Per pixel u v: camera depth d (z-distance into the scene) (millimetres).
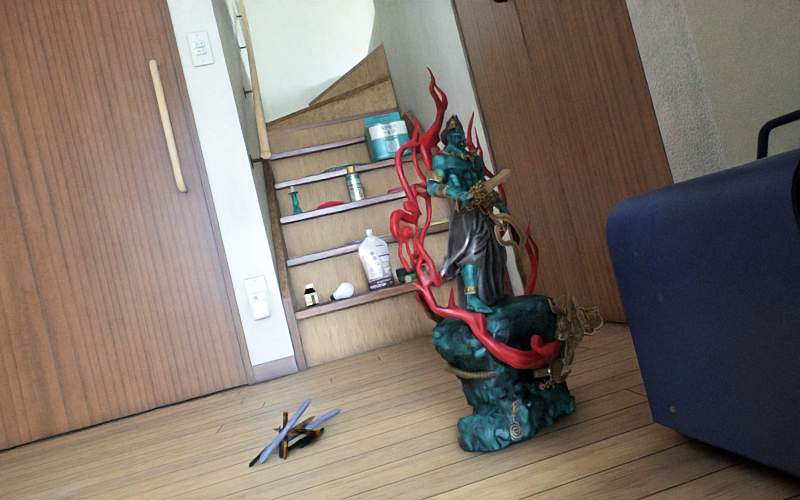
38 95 1796
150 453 1188
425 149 829
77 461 1289
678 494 503
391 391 1214
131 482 995
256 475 860
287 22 4032
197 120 1860
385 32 3116
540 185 1569
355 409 1130
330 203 2482
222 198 1853
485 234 759
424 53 2435
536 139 1524
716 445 544
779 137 672
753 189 431
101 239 1793
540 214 1615
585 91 1225
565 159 1388
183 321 1815
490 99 1789
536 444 706
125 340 1780
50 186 1780
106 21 1851
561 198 1460
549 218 1561
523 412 739
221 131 1870
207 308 1831
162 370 1792
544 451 677
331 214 2422
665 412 599
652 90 879
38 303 1746
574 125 1306
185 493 857
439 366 1359
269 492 770
